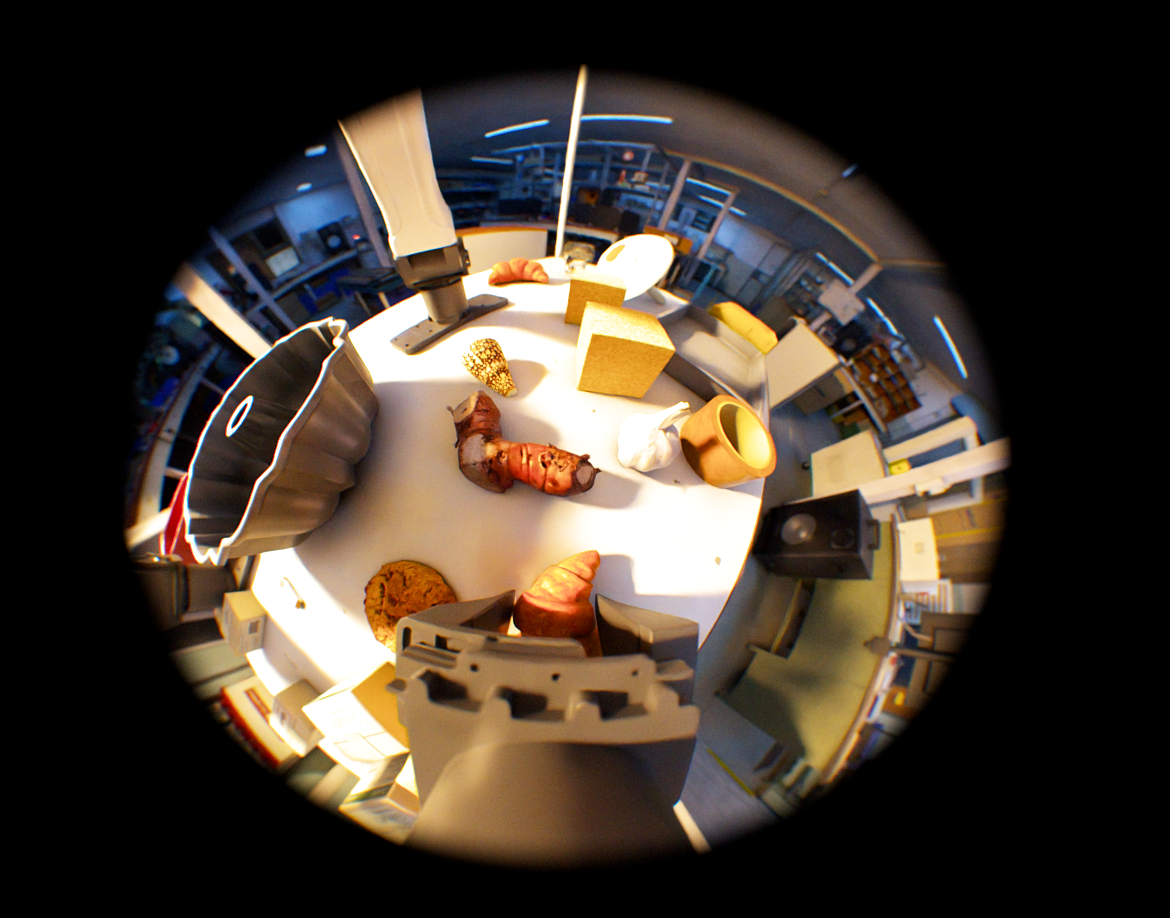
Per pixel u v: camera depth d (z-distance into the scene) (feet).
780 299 5.875
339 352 0.254
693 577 0.476
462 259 0.455
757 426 0.541
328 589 0.318
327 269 4.219
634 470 0.576
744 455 0.610
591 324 0.447
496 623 0.252
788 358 2.939
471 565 0.431
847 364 4.060
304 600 0.275
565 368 0.697
